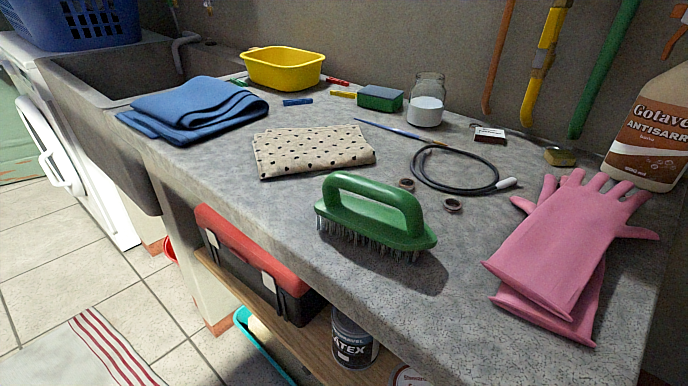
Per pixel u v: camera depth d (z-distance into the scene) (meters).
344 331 0.685
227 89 0.792
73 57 1.172
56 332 1.296
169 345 1.258
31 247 1.661
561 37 0.618
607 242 0.414
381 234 0.408
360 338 0.678
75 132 1.220
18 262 1.585
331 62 1.012
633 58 0.568
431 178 0.565
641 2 0.537
